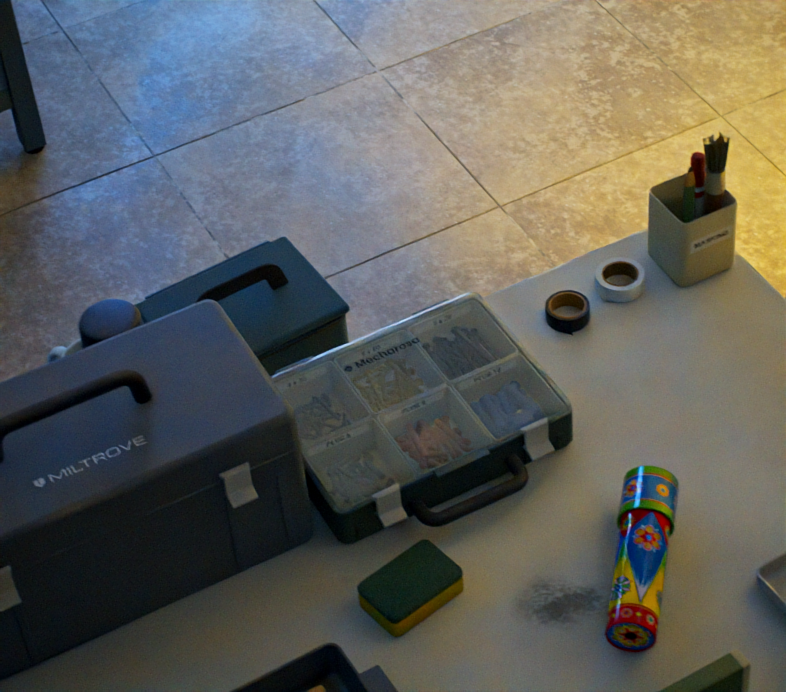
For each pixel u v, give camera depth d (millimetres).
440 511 2017
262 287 2423
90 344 2222
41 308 3379
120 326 2222
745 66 3706
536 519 2046
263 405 1927
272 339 2359
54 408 1888
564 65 3746
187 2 3970
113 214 3536
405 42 3829
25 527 1841
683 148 3555
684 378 2169
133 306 2245
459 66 3765
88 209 3550
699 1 3856
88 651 1968
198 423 1916
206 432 1907
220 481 1923
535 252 3392
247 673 1936
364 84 3747
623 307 2252
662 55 3746
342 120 3676
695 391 2155
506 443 2056
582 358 2201
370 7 3916
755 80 3675
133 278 3416
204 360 1975
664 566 1952
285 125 3678
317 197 3530
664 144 3567
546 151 3575
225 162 3615
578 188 3499
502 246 3408
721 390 2153
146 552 1933
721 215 2217
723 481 2064
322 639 1958
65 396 1892
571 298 2251
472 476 2062
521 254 3391
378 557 2025
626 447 2106
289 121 3685
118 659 1958
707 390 2155
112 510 1875
